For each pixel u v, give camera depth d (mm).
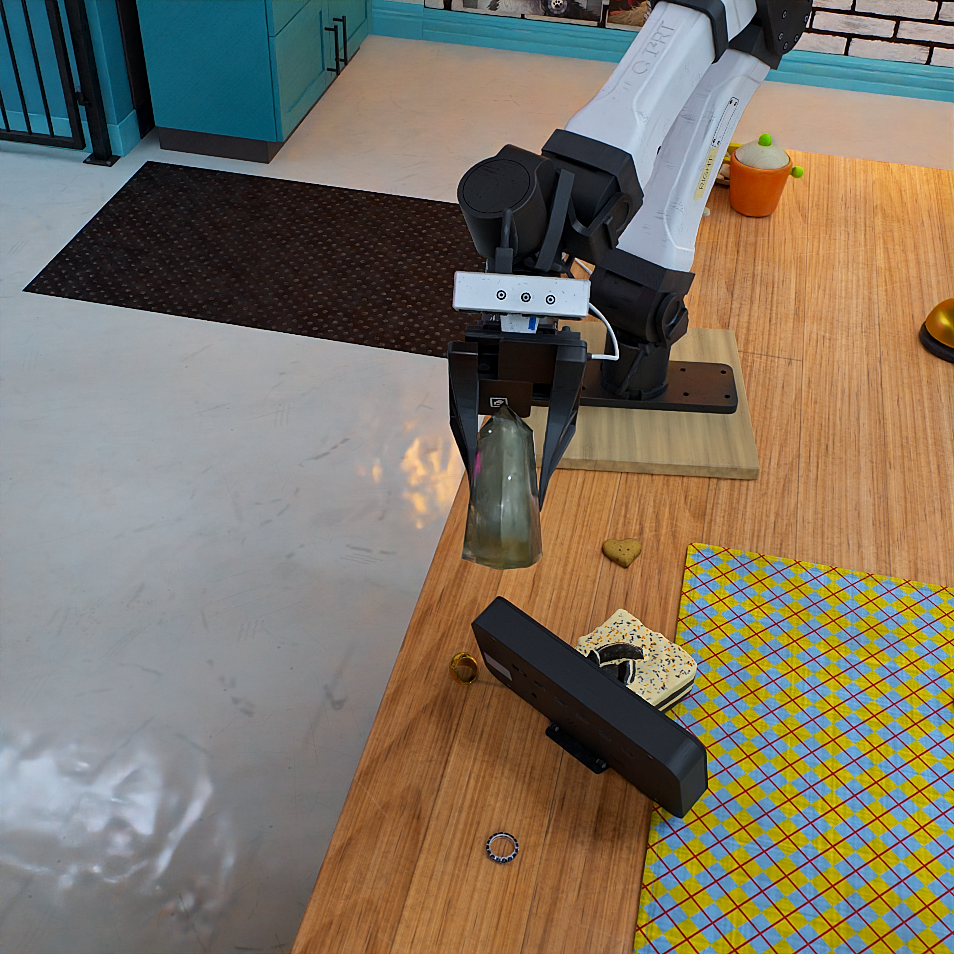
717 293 1343
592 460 1097
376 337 2894
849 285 1364
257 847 1853
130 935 1739
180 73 3433
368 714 2050
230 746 1992
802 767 862
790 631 960
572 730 862
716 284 1358
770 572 1010
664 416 1146
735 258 1402
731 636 955
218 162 3560
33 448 2551
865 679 925
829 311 1322
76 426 2611
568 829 821
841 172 1576
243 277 3080
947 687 922
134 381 2739
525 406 896
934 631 965
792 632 960
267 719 2036
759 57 998
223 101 3460
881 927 771
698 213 1065
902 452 1140
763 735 882
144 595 2242
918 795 847
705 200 1066
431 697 903
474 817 826
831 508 1077
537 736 879
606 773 857
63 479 2480
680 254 1054
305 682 2098
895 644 953
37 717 2025
